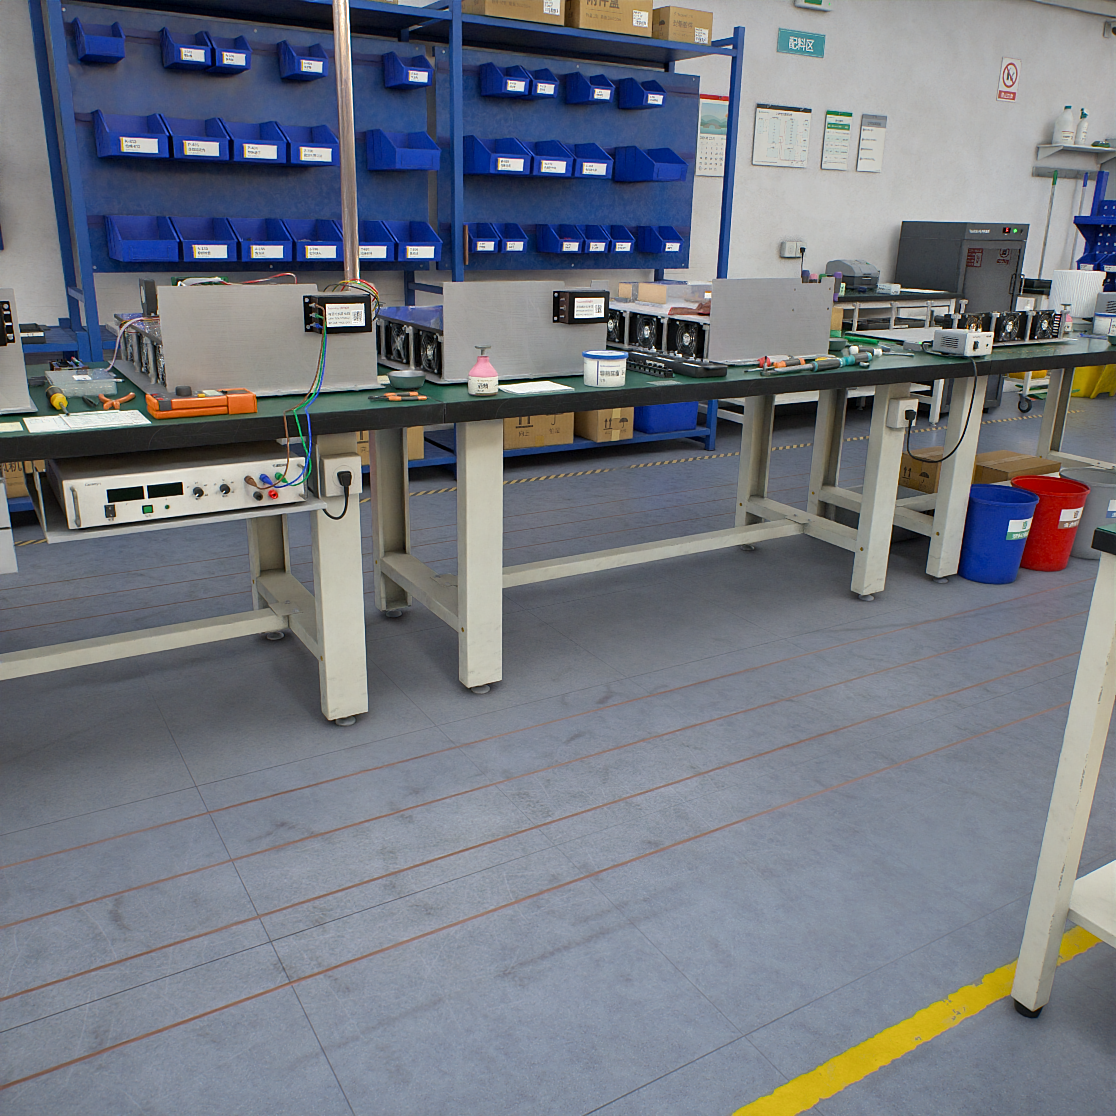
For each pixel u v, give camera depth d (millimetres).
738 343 2787
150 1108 1397
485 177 4626
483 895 1850
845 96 6025
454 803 2136
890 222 6506
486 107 4535
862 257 6467
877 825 2094
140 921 1761
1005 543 3456
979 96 6597
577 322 2446
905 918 1816
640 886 1885
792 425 6171
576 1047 1517
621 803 2150
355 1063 1479
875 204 6395
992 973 1687
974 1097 1446
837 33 5863
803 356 2913
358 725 2449
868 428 6136
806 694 2666
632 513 4257
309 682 2666
